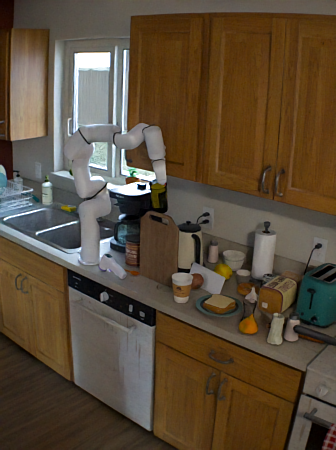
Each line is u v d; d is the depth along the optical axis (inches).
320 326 75.80
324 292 74.28
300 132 72.85
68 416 104.09
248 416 76.99
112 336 95.59
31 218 127.73
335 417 63.92
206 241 105.23
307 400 66.54
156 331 87.75
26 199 138.23
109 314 94.57
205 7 93.14
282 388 71.33
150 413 93.87
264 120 76.56
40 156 138.95
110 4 109.23
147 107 91.29
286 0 81.82
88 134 87.39
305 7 79.88
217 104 81.19
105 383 101.17
